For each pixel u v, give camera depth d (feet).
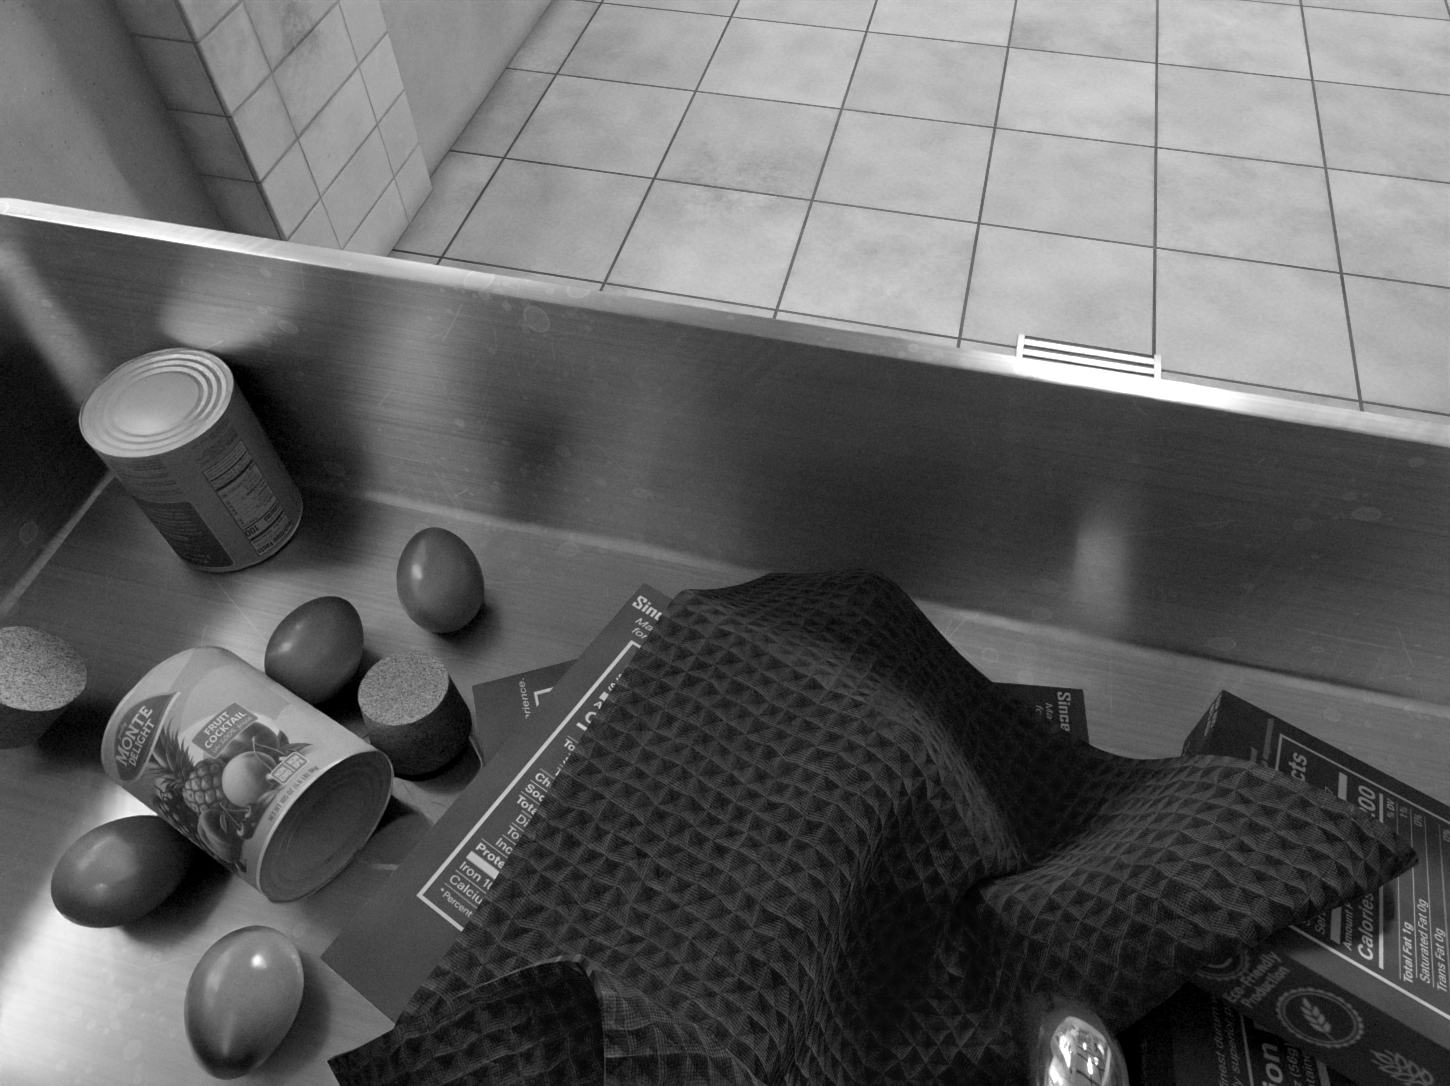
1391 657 1.623
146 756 1.450
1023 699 1.593
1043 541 1.612
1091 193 6.048
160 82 4.337
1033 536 1.608
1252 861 1.153
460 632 1.821
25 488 1.876
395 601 1.862
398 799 1.638
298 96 4.800
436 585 1.717
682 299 5.588
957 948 1.347
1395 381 5.108
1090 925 1.216
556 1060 1.068
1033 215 5.941
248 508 1.818
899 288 5.599
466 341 1.578
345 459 1.940
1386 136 6.310
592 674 1.380
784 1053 1.150
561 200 6.129
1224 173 6.131
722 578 1.875
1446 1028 1.099
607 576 1.883
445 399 1.710
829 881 1.199
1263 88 6.648
